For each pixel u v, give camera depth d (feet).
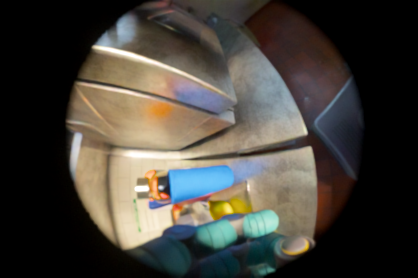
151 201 0.390
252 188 0.559
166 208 0.991
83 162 0.421
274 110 0.519
